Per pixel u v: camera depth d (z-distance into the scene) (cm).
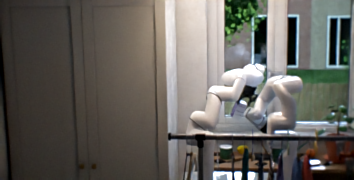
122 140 383.1
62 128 385.5
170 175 390.6
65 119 384.1
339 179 429.9
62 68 377.9
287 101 357.8
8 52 378.5
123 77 375.2
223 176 390.2
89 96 379.0
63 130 385.6
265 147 433.4
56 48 375.8
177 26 422.8
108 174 388.4
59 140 387.2
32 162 391.9
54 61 377.5
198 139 290.0
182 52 426.0
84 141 385.0
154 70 372.5
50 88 381.1
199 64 426.5
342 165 404.4
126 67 373.8
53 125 385.7
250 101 426.3
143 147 382.7
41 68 379.2
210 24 430.4
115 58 373.4
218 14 430.1
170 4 388.3
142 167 385.3
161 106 375.7
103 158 386.7
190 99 431.9
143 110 378.1
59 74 378.8
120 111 379.6
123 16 367.9
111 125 381.9
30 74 380.6
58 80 379.6
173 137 291.1
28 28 375.1
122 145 383.8
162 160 382.4
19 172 393.3
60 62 377.3
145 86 375.0
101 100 379.4
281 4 423.0
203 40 422.9
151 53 370.7
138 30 368.7
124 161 385.7
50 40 375.2
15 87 383.1
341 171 398.2
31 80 381.3
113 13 368.2
